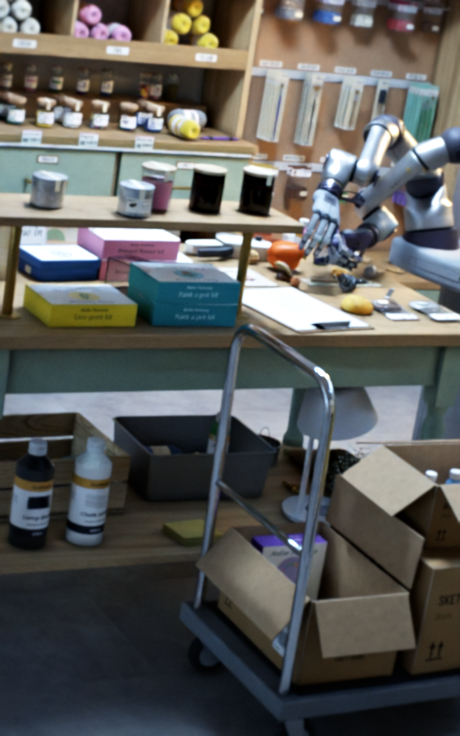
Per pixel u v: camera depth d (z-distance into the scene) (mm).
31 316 3595
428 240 4758
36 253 3896
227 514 4153
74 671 3797
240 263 3798
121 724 3601
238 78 5730
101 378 3646
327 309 3996
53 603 4113
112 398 5645
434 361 4054
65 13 5398
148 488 4141
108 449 4093
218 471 3718
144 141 5457
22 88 5642
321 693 3520
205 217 3652
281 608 3506
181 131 5546
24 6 5289
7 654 3824
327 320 3902
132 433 4352
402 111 6380
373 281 4341
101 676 3794
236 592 3624
